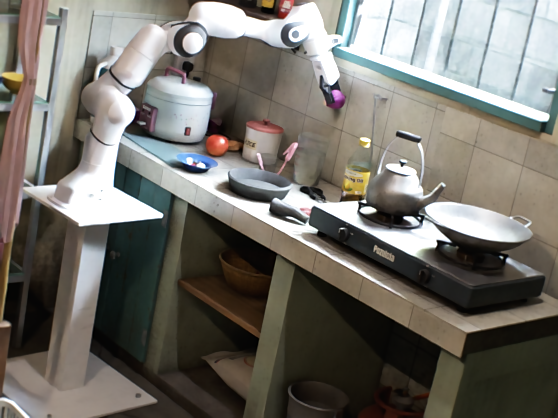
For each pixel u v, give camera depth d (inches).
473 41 211.89
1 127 163.15
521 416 131.27
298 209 141.85
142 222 160.43
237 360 160.05
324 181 163.78
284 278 139.79
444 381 121.53
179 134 166.10
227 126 180.01
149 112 165.72
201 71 183.49
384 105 154.87
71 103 169.59
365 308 150.33
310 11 152.13
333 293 144.94
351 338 150.60
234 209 144.14
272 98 171.77
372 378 156.79
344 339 149.69
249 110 175.86
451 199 146.97
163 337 159.35
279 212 142.36
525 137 137.86
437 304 123.59
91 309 152.03
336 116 161.83
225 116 180.26
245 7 168.99
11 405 129.36
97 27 167.69
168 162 156.56
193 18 145.39
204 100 166.35
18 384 152.71
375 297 126.63
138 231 161.27
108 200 146.38
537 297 132.58
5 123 163.35
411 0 217.55
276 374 143.12
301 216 141.28
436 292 124.14
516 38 204.48
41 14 118.47
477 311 123.95
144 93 177.56
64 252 150.10
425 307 121.95
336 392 145.55
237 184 147.61
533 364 128.89
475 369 121.09
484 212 133.86
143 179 159.75
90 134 143.79
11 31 158.83
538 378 130.78
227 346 168.47
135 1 170.74
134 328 163.21
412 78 150.16
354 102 159.05
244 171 153.53
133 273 162.70
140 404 154.30
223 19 145.99
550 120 135.55
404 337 154.53
